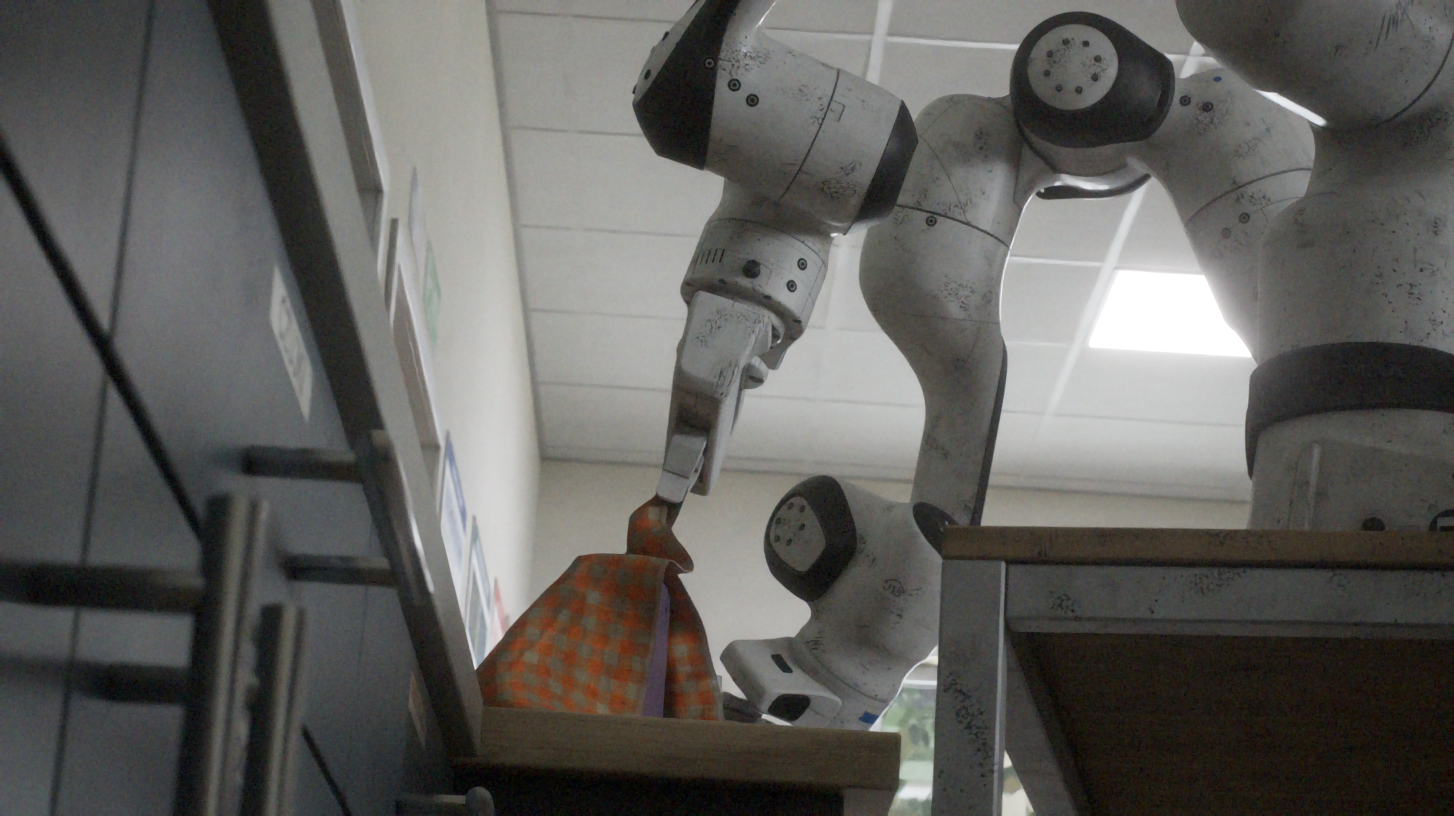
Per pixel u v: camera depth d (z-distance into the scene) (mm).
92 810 730
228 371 891
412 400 5439
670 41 2084
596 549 9153
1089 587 1450
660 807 1889
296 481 1053
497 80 6551
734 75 2067
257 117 919
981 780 1431
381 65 4450
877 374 8282
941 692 1446
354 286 1076
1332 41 1647
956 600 1458
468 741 1802
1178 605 1441
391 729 1438
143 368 759
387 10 4481
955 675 1447
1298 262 1657
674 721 1879
